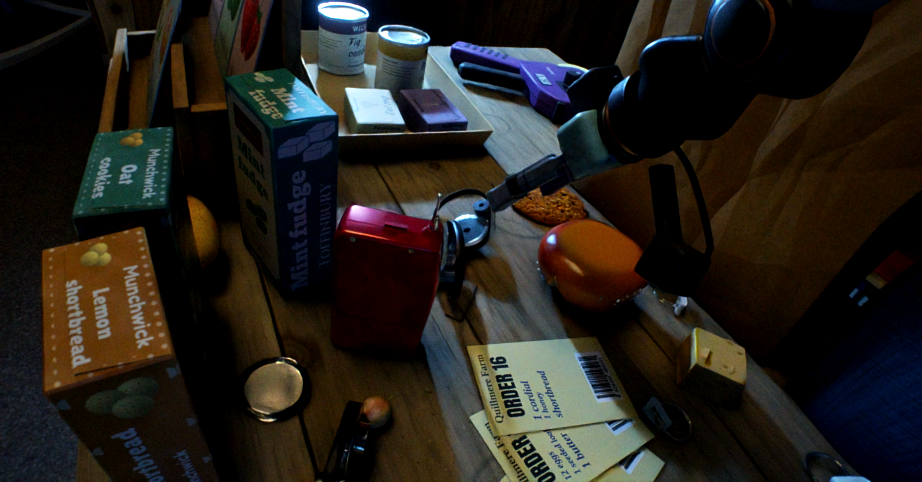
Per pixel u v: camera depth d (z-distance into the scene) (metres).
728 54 0.183
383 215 0.303
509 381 0.364
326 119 0.304
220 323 0.356
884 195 0.310
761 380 0.414
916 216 0.392
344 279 0.311
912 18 0.288
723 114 0.223
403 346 0.353
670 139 0.233
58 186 1.717
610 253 0.418
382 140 0.534
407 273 0.303
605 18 2.574
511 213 0.526
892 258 1.535
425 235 0.295
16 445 1.067
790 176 0.367
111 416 0.168
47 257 0.184
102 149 0.241
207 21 0.609
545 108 0.713
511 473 0.313
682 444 0.353
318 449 0.303
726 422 0.375
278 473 0.287
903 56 0.291
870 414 0.342
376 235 0.288
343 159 0.540
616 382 0.382
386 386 0.343
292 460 0.294
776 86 0.179
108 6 1.901
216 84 0.487
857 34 0.172
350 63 0.679
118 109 0.468
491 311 0.415
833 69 0.178
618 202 0.530
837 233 0.343
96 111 2.124
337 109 0.615
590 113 0.270
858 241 0.329
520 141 0.649
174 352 0.168
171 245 0.235
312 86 0.593
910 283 0.312
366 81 0.689
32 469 1.037
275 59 0.407
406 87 0.646
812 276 0.367
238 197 0.383
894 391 0.328
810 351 0.453
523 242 0.493
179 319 0.269
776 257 0.392
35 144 1.871
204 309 0.330
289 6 0.343
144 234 0.205
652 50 0.228
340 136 0.509
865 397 0.344
